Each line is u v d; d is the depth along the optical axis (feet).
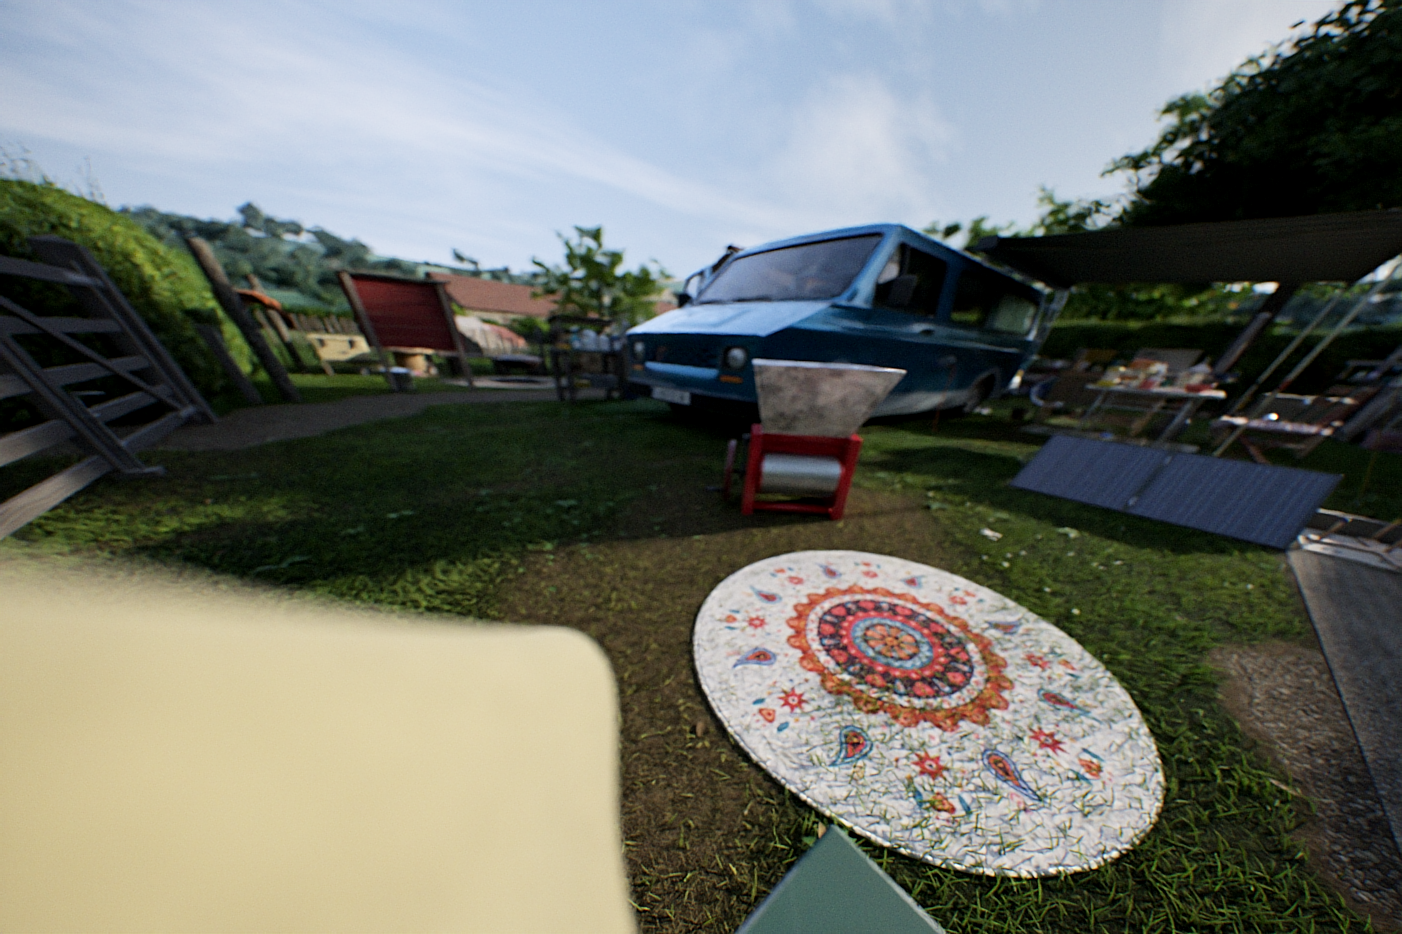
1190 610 3.862
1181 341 23.230
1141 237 8.904
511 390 16.943
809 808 2.002
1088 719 2.575
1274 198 17.290
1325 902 1.750
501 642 0.185
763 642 3.096
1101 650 3.244
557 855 0.175
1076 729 2.499
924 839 1.878
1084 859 1.841
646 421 11.873
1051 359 28.159
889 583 4.003
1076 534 5.427
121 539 4.069
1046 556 4.800
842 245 9.384
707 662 2.871
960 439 11.675
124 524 4.367
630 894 1.653
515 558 4.121
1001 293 12.608
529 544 4.287
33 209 7.728
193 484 5.496
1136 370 10.909
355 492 5.560
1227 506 5.821
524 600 3.469
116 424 8.345
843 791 2.069
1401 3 12.570
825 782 2.109
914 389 11.821
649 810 1.955
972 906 1.674
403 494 5.582
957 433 12.727
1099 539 5.364
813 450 5.387
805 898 0.558
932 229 83.156
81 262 6.866
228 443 7.479
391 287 13.299
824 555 4.495
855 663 2.936
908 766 2.215
